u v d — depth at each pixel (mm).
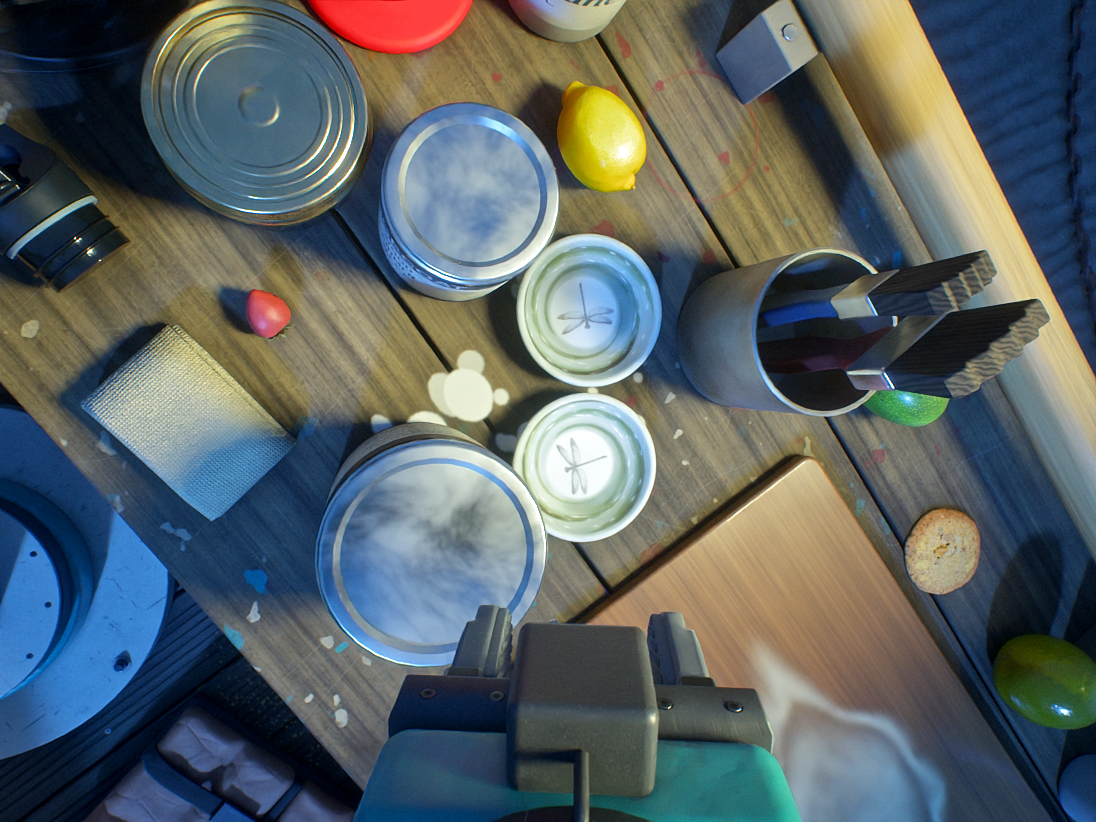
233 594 425
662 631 228
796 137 499
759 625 502
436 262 345
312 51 342
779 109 494
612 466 472
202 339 412
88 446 401
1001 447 563
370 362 436
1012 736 586
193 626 1168
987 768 563
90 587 1069
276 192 343
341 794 1223
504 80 445
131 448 387
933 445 546
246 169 338
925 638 540
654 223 477
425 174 344
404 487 329
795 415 514
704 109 480
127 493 407
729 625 496
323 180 348
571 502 466
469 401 453
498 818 143
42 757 1126
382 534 328
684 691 186
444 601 337
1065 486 501
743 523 493
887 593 528
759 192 495
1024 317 297
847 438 526
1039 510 577
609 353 464
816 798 524
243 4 332
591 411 461
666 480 492
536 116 452
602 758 146
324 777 1229
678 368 488
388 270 435
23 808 1125
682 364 483
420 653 333
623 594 476
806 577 509
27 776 1123
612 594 484
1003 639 577
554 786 148
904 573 548
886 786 538
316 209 357
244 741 1141
